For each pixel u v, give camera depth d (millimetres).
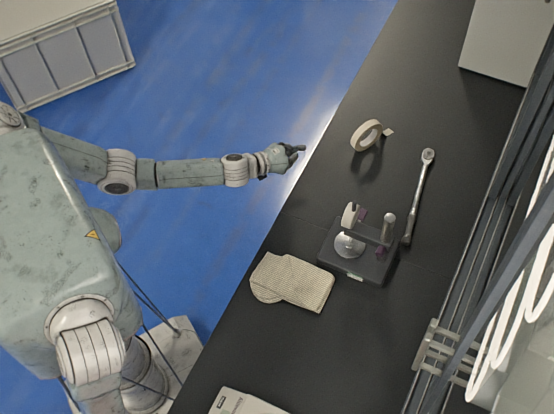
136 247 2727
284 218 1789
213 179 1646
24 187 1239
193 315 2564
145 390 1989
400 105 1974
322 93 3111
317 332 1621
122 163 1597
